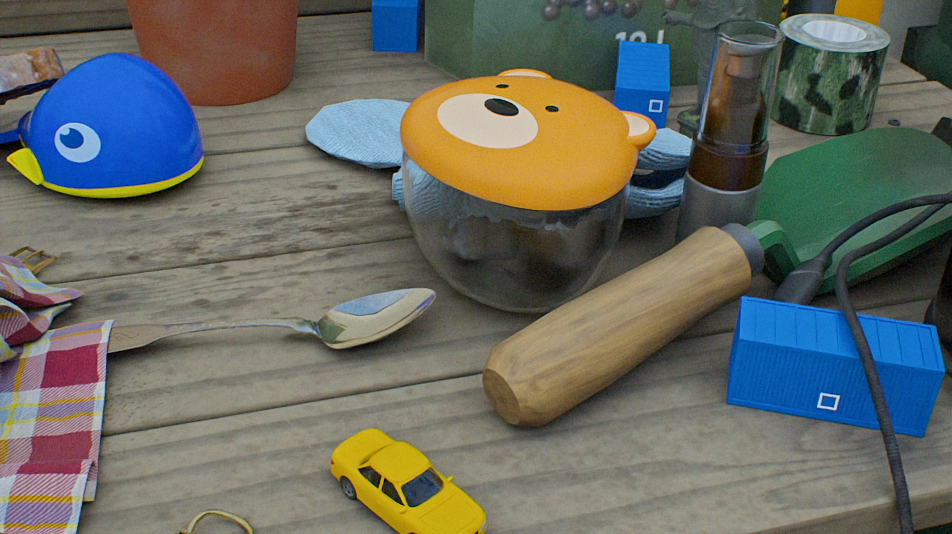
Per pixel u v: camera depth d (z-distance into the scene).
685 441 0.378
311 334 0.425
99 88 0.487
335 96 0.619
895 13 0.904
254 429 0.376
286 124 0.585
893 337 0.385
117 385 0.394
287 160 0.550
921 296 0.465
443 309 0.442
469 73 0.633
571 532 0.340
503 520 0.343
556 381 0.364
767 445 0.378
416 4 0.668
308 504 0.346
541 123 0.403
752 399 0.393
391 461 0.337
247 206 0.508
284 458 0.364
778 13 0.655
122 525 0.336
